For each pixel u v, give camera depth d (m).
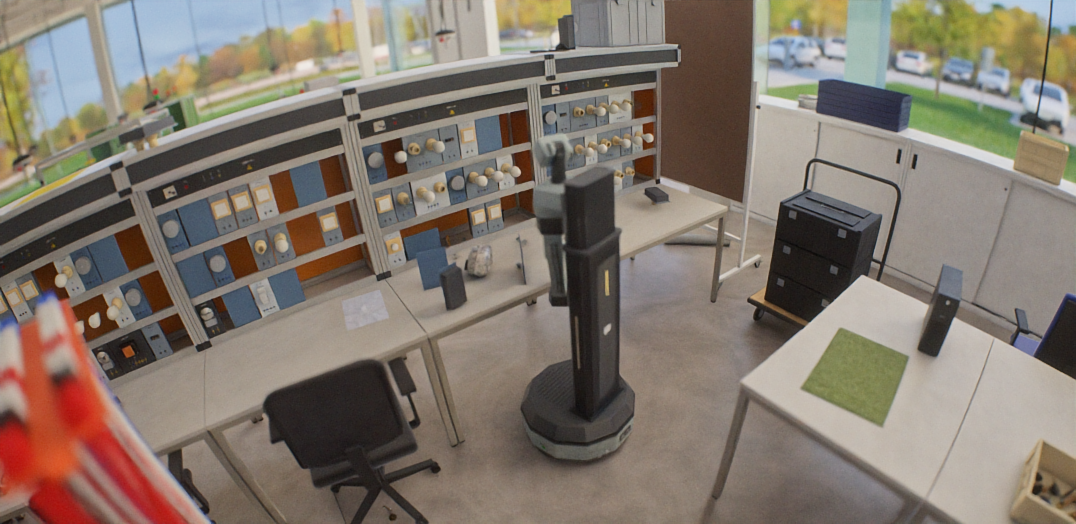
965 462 1.116
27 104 19.650
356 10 13.761
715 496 1.964
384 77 2.072
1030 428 1.138
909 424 1.307
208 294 1.900
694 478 2.092
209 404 1.624
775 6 32.111
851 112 3.345
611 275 1.901
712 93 3.181
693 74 3.250
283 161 1.914
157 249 1.669
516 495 2.094
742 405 1.647
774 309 2.903
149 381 1.743
